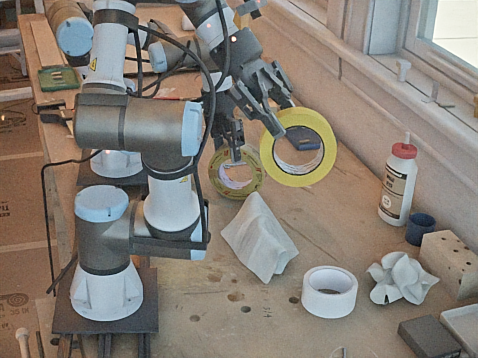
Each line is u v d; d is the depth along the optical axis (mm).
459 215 1511
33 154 3643
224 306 1309
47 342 1191
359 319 1297
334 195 1689
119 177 1650
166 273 1387
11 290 2666
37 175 3454
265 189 1696
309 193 1691
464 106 1527
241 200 1645
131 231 1146
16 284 2701
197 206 1134
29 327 2492
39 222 3091
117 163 1636
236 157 1569
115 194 1174
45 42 2506
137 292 1239
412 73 1688
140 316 1227
